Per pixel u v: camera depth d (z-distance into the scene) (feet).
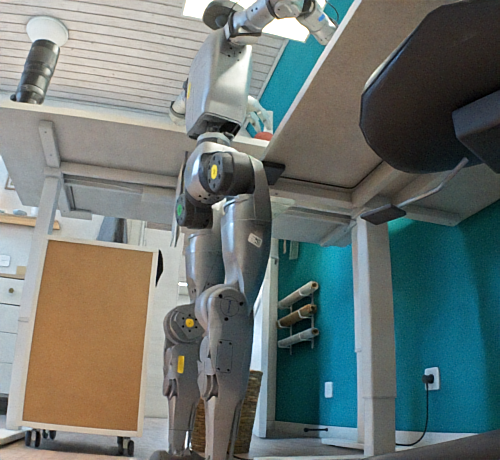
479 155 1.870
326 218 6.459
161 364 15.648
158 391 15.313
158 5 8.834
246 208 3.111
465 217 4.988
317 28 3.400
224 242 3.138
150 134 4.791
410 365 5.794
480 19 1.497
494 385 4.275
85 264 4.454
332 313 8.379
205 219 3.855
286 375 10.259
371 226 4.482
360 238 4.526
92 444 4.817
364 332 4.197
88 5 8.770
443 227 5.515
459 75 1.687
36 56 4.744
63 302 4.275
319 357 8.662
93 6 8.804
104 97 11.827
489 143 1.774
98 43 9.873
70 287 4.340
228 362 2.744
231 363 2.750
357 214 4.622
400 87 1.820
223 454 2.604
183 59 10.410
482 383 4.452
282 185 4.380
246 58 3.817
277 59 10.253
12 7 8.664
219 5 4.131
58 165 5.256
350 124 3.462
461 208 4.771
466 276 4.979
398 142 2.024
